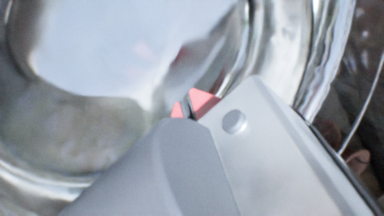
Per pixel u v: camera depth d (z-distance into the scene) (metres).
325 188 0.053
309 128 0.092
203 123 0.086
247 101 0.078
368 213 0.063
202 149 0.070
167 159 0.055
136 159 0.058
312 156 0.059
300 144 0.062
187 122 0.074
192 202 0.052
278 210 0.057
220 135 0.078
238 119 0.074
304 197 0.055
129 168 0.057
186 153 0.062
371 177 0.613
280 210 0.057
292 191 0.057
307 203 0.054
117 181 0.058
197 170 0.061
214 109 0.086
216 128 0.081
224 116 0.078
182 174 0.055
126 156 0.063
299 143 0.062
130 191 0.053
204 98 0.130
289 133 0.065
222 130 0.079
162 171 0.052
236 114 0.076
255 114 0.074
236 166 0.069
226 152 0.074
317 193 0.054
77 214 0.062
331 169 0.066
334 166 0.074
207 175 0.063
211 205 0.056
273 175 0.062
